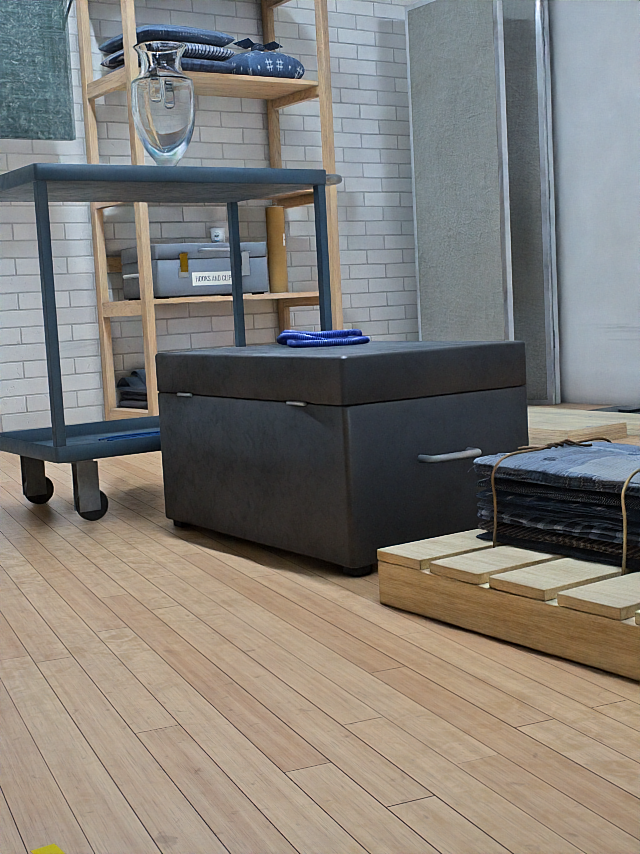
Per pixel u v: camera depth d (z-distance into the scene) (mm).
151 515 2921
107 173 2788
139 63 4371
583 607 1575
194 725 1436
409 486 2206
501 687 1515
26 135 4194
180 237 4940
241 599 2039
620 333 4947
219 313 5067
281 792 1226
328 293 3172
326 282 3166
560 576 1703
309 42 5246
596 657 1565
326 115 4779
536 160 5069
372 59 5445
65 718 1485
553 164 5164
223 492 2516
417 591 1873
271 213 4925
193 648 1761
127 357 4835
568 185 5104
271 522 2363
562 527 1835
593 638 1566
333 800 1199
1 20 4461
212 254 4578
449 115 5056
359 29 5394
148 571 2296
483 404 2299
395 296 5600
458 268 5109
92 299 4734
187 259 4505
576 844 1076
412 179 5306
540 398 5185
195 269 4540
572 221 5106
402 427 2188
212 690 1563
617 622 1528
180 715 1474
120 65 4573
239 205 5092
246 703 1505
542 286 5122
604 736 1332
